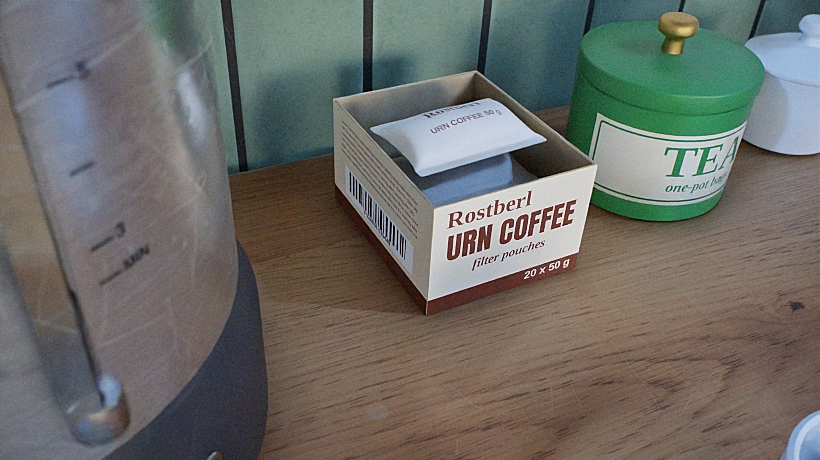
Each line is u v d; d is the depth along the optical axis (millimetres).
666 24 488
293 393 390
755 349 427
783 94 568
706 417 388
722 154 497
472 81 525
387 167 433
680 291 464
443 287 431
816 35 565
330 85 557
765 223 524
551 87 651
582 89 510
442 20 567
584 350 422
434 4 557
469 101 534
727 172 519
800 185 564
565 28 621
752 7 701
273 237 491
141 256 226
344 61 550
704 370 413
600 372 409
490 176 463
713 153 491
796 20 739
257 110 542
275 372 400
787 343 432
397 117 513
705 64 490
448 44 581
